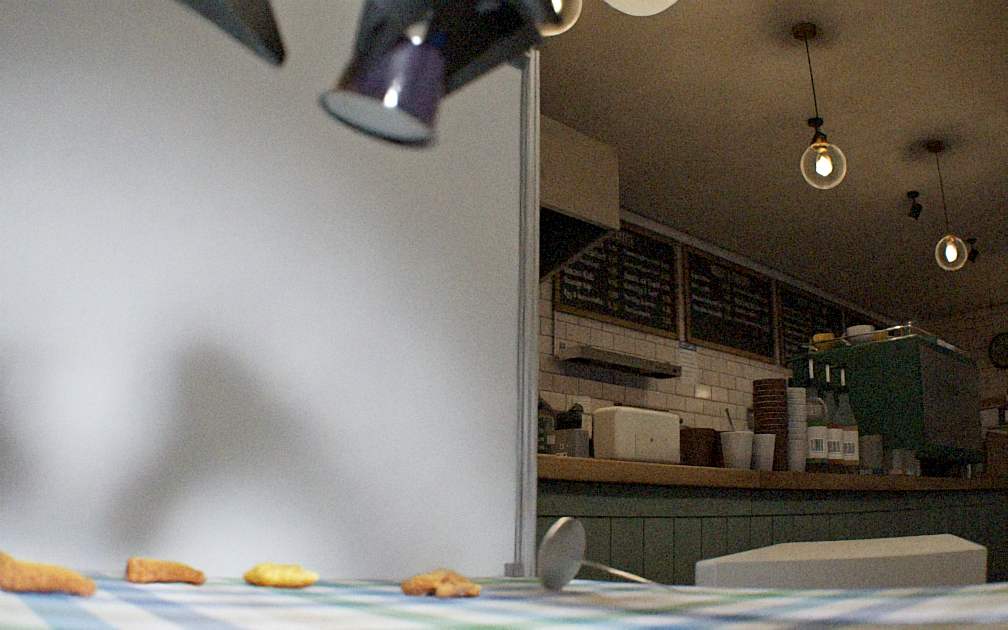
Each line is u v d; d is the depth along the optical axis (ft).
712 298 19.274
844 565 2.907
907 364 8.851
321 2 3.464
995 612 1.519
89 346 2.604
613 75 12.238
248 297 3.029
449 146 3.802
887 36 10.609
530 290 3.884
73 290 2.597
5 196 2.477
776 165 15.096
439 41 1.660
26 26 2.583
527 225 3.965
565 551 2.805
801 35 10.682
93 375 2.597
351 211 3.394
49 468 2.440
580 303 16.247
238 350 2.967
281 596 2.288
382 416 3.322
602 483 4.882
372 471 3.245
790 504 6.227
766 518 5.994
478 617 2.007
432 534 3.374
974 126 12.890
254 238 3.085
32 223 2.531
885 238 18.685
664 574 5.129
